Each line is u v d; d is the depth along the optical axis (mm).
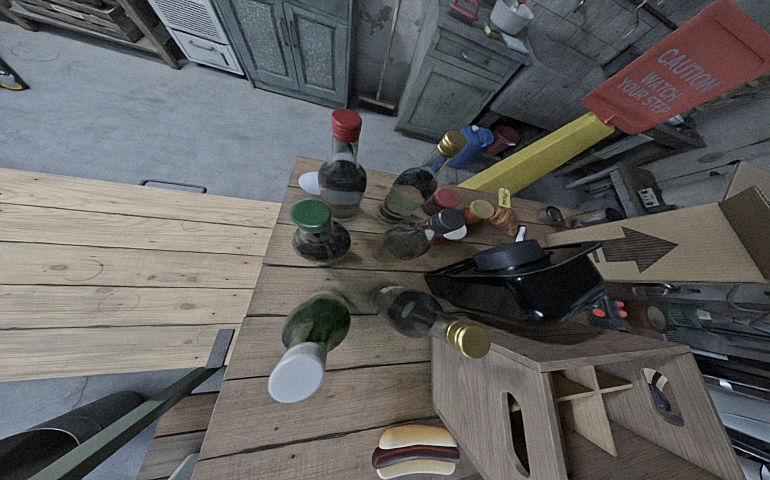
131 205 559
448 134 213
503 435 217
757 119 1473
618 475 233
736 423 685
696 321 1165
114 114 1114
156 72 1270
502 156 2057
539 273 193
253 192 1198
